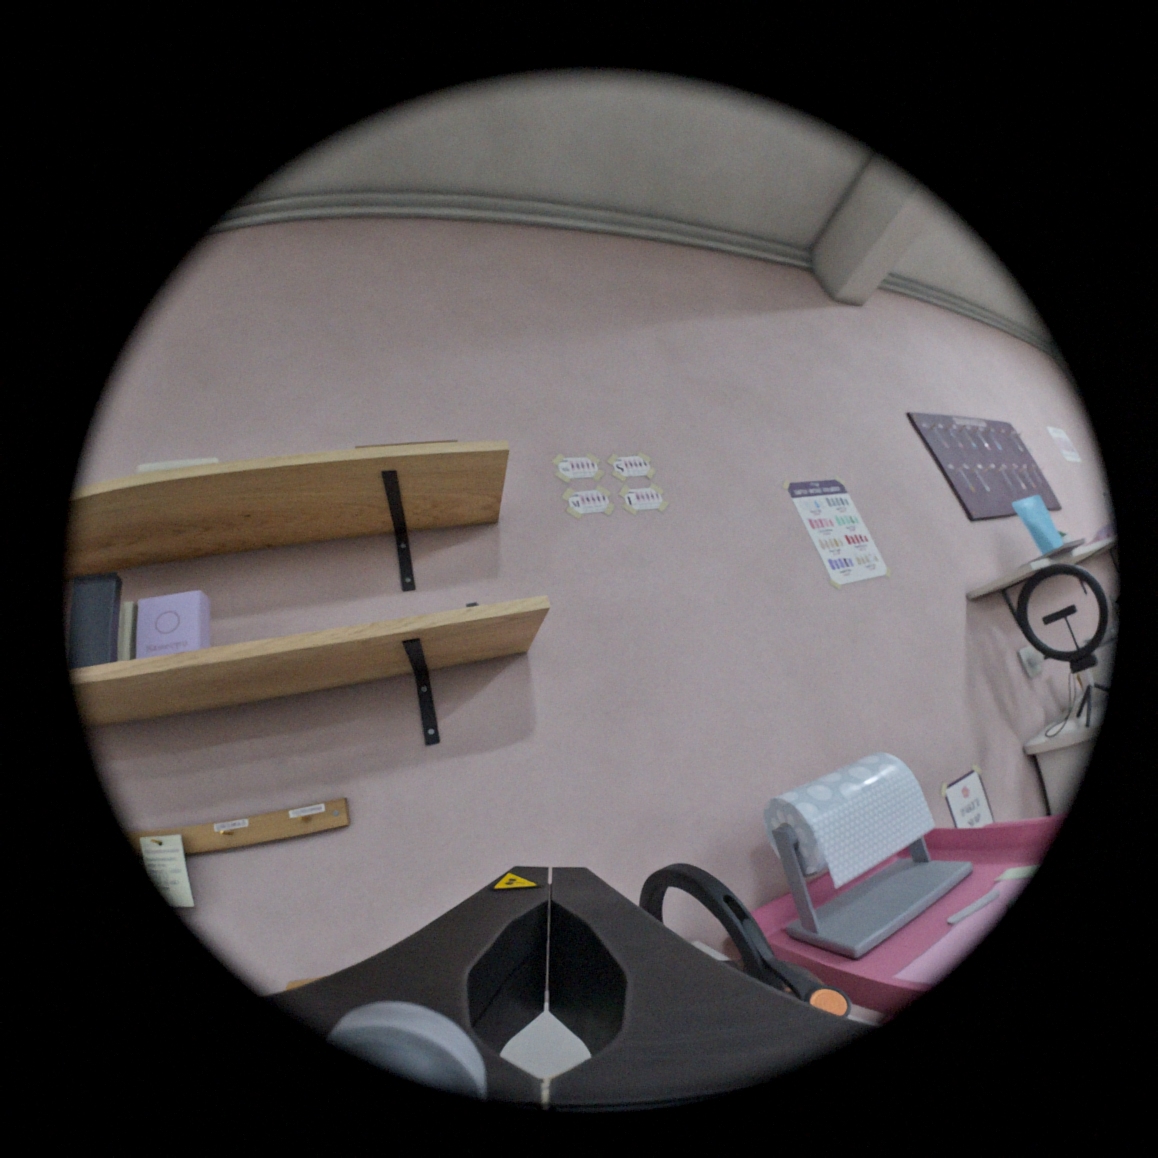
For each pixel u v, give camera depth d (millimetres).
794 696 914
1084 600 1416
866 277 1624
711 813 776
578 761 755
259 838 579
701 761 809
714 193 1452
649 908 390
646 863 716
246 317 942
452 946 70
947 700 1022
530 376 1079
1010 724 1054
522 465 967
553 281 1261
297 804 622
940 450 1438
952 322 2068
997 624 1188
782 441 1228
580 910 87
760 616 971
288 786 628
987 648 1136
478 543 867
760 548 1048
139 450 755
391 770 677
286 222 1112
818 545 1102
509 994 78
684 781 787
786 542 1078
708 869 736
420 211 1231
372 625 544
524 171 1254
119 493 524
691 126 1210
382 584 788
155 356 840
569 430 1041
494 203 1302
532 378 1078
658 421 1129
